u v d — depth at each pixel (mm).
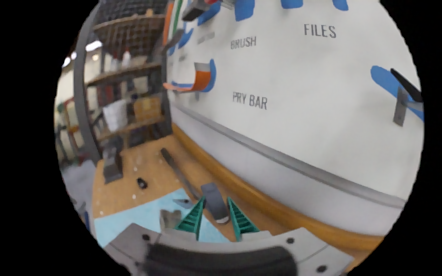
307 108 149
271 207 252
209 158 416
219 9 197
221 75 254
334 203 147
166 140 644
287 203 237
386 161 61
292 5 103
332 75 111
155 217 216
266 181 270
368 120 86
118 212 156
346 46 81
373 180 77
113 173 278
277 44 150
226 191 370
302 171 196
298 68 142
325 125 135
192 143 500
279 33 140
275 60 162
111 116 430
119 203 191
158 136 1178
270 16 136
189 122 504
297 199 214
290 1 101
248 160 295
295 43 131
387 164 58
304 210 204
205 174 438
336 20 73
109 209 138
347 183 129
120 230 100
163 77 603
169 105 693
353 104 99
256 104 211
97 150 323
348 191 126
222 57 237
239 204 322
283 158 221
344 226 118
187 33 321
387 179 53
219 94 275
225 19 197
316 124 145
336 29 80
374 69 61
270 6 126
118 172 301
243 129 250
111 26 201
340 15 63
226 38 213
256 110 214
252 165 290
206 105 327
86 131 245
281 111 180
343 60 93
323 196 167
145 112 637
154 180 357
